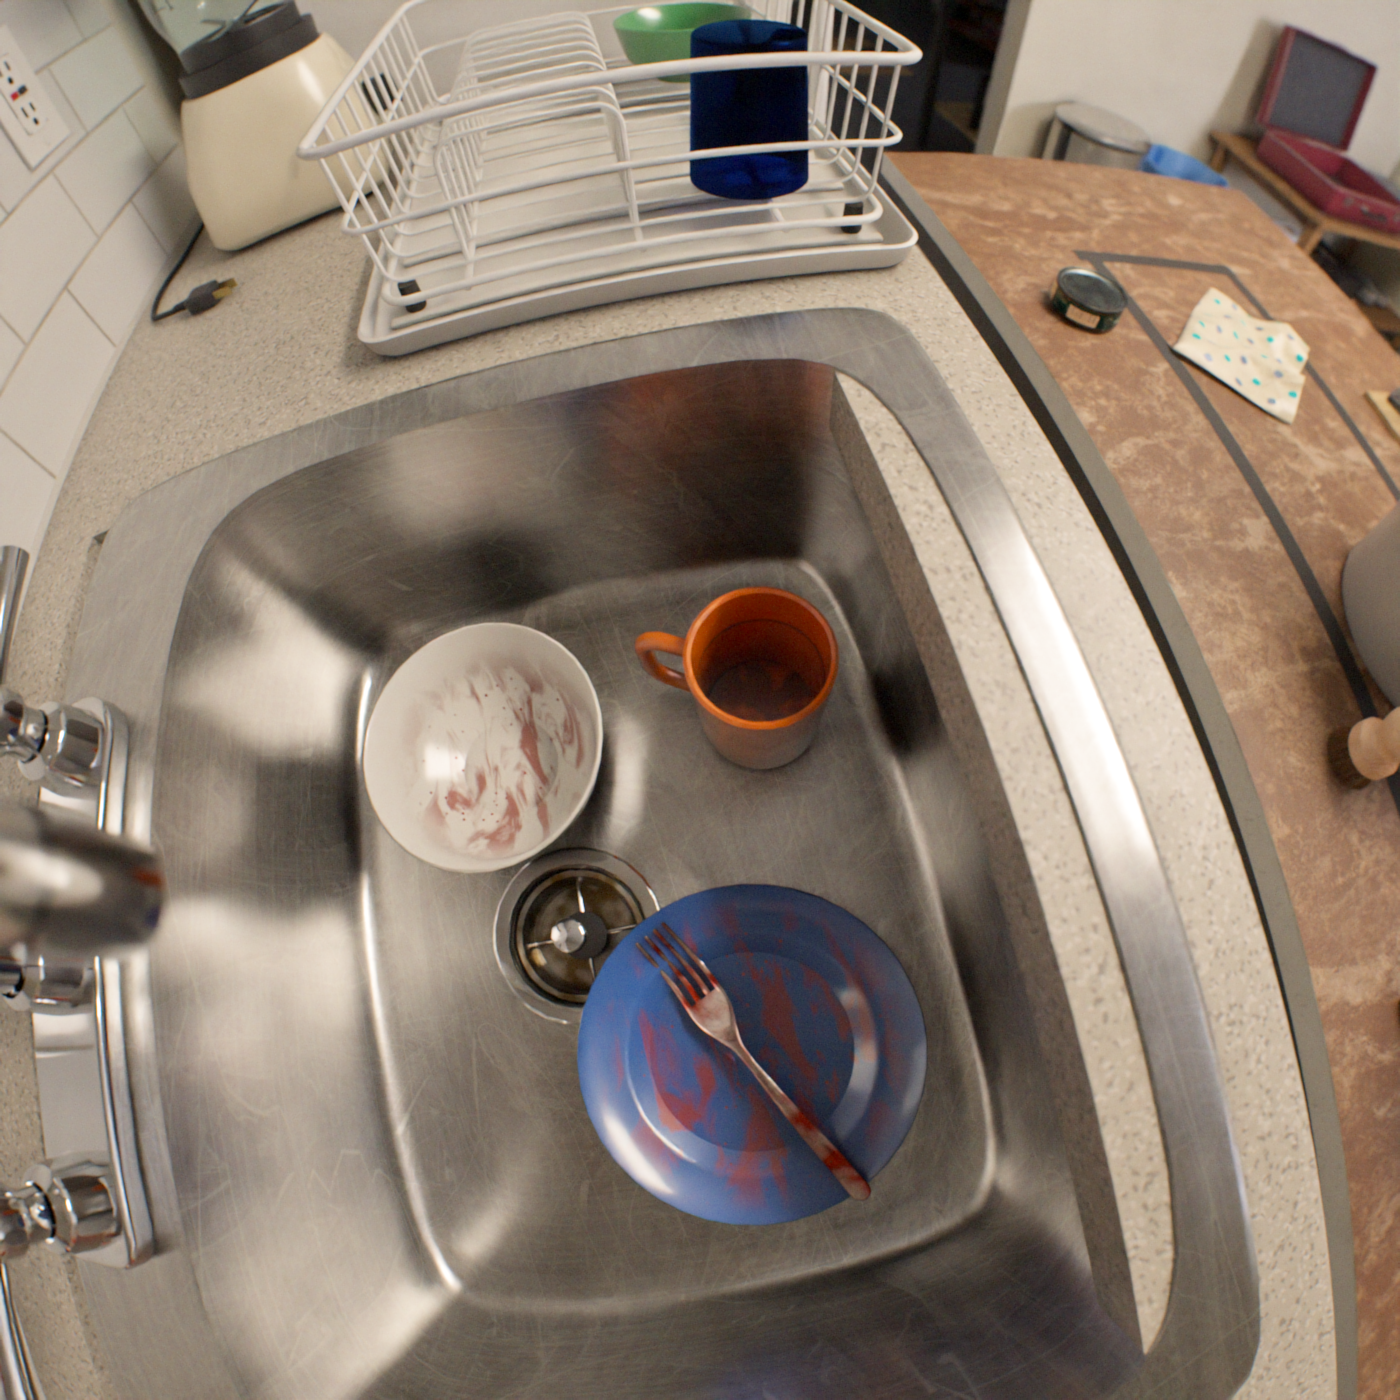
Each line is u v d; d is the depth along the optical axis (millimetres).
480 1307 271
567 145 376
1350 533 494
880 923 372
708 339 313
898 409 293
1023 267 633
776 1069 337
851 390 301
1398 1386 192
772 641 402
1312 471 524
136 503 288
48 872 60
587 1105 317
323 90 327
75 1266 144
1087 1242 188
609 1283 288
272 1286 179
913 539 267
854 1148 307
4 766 231
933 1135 322
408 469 316
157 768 231
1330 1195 296
